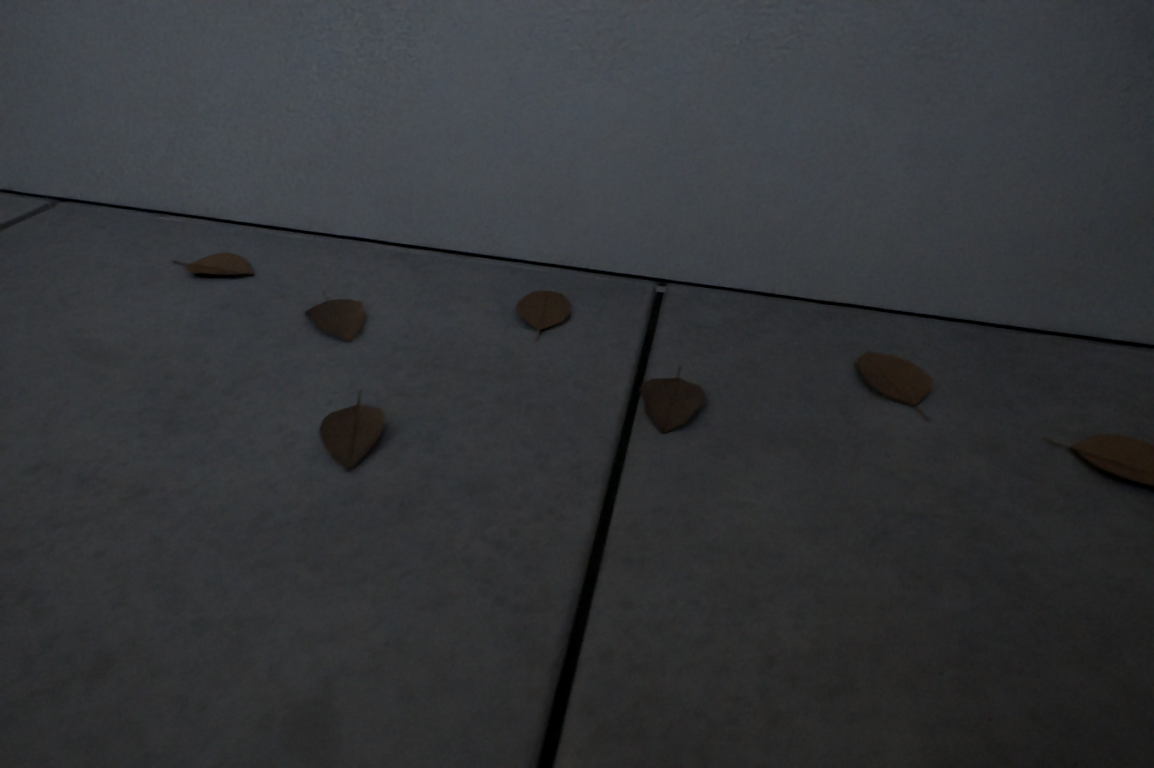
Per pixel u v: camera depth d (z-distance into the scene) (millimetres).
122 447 338
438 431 356
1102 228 418
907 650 261
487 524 305
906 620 272
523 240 511
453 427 359
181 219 561
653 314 469
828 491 329
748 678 249
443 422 362
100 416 356
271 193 539
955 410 385
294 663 249
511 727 232
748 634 264
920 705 243
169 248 517
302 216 544
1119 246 421
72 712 232
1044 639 267
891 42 390
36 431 345
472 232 517
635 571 287
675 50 418
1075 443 365
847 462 346
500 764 223
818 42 398
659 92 433
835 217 450
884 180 431
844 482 334
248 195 545
